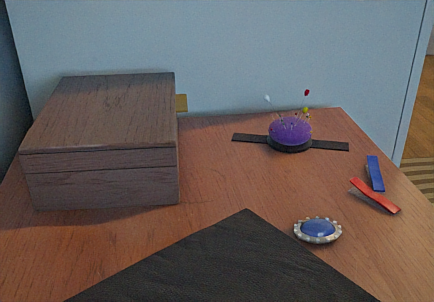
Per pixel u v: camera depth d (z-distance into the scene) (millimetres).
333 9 632
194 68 649
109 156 432
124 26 606
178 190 460
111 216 451
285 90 685
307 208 457
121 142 428
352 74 687
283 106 699
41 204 454
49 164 431
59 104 510
